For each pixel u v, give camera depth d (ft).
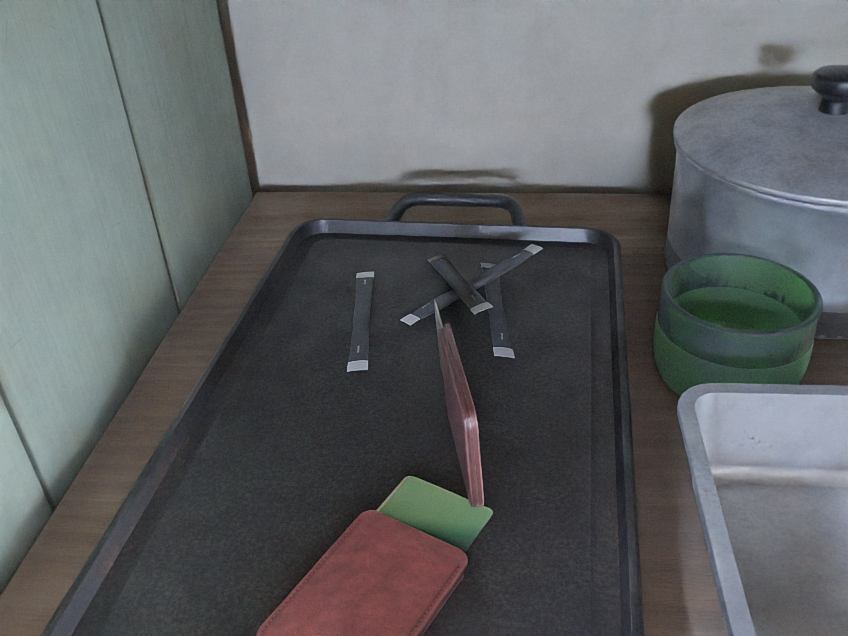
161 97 1.729
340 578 1.136
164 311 1.768
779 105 1.700
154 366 1.673
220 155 2.070
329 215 2.193
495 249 1.911
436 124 2.245
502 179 2.316
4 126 1.212
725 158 1.586
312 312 1.729
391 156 2.314
